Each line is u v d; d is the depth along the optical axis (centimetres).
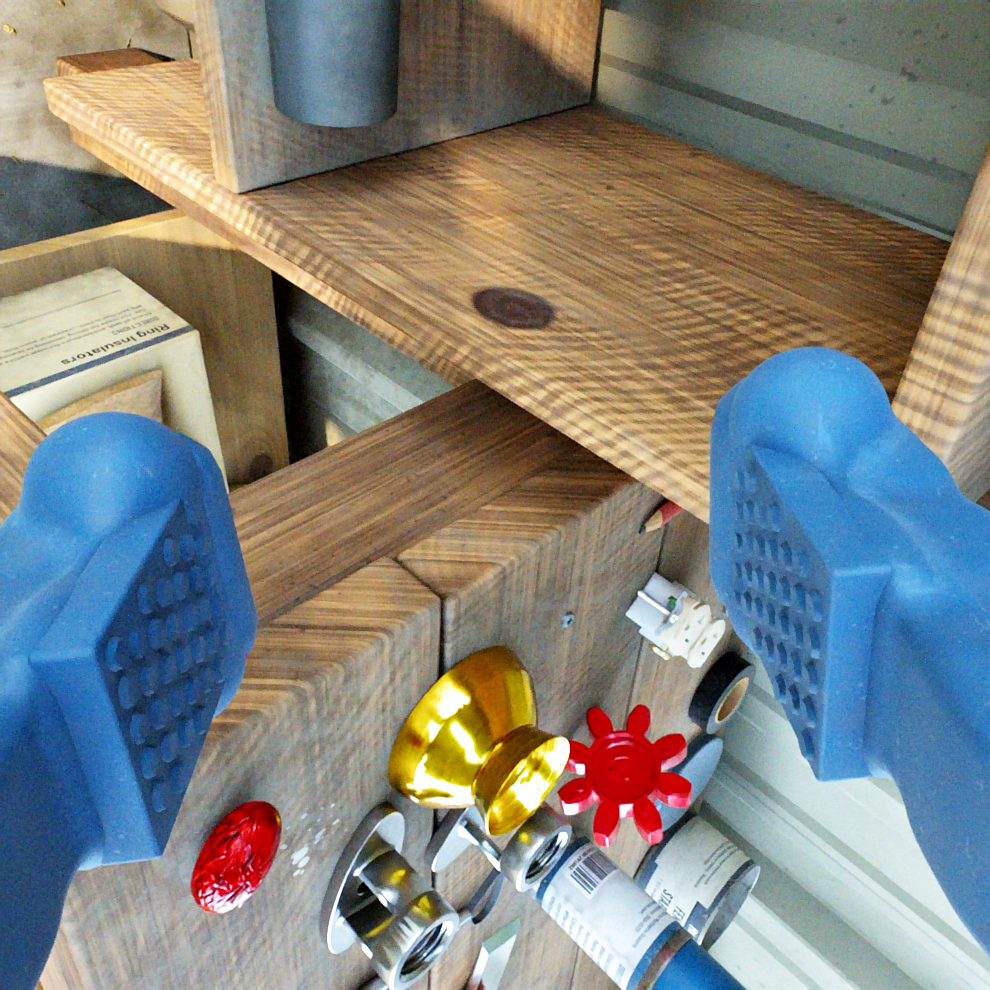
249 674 36.6
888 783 78.7
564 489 47.5
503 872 49.5
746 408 10.9
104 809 9.1
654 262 49.2
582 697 57.1
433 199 53.2
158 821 9.4
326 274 48.3
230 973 42.3
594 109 67.8
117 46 104.4
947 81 54.9
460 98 59.2
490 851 49.8
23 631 8.6
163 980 38.8
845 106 58.9
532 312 44.0
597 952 62.0
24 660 8.3
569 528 45.9
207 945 39.9
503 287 45.7
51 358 78.7
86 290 87.2
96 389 78.9
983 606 8.4
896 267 51.1
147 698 9.4
